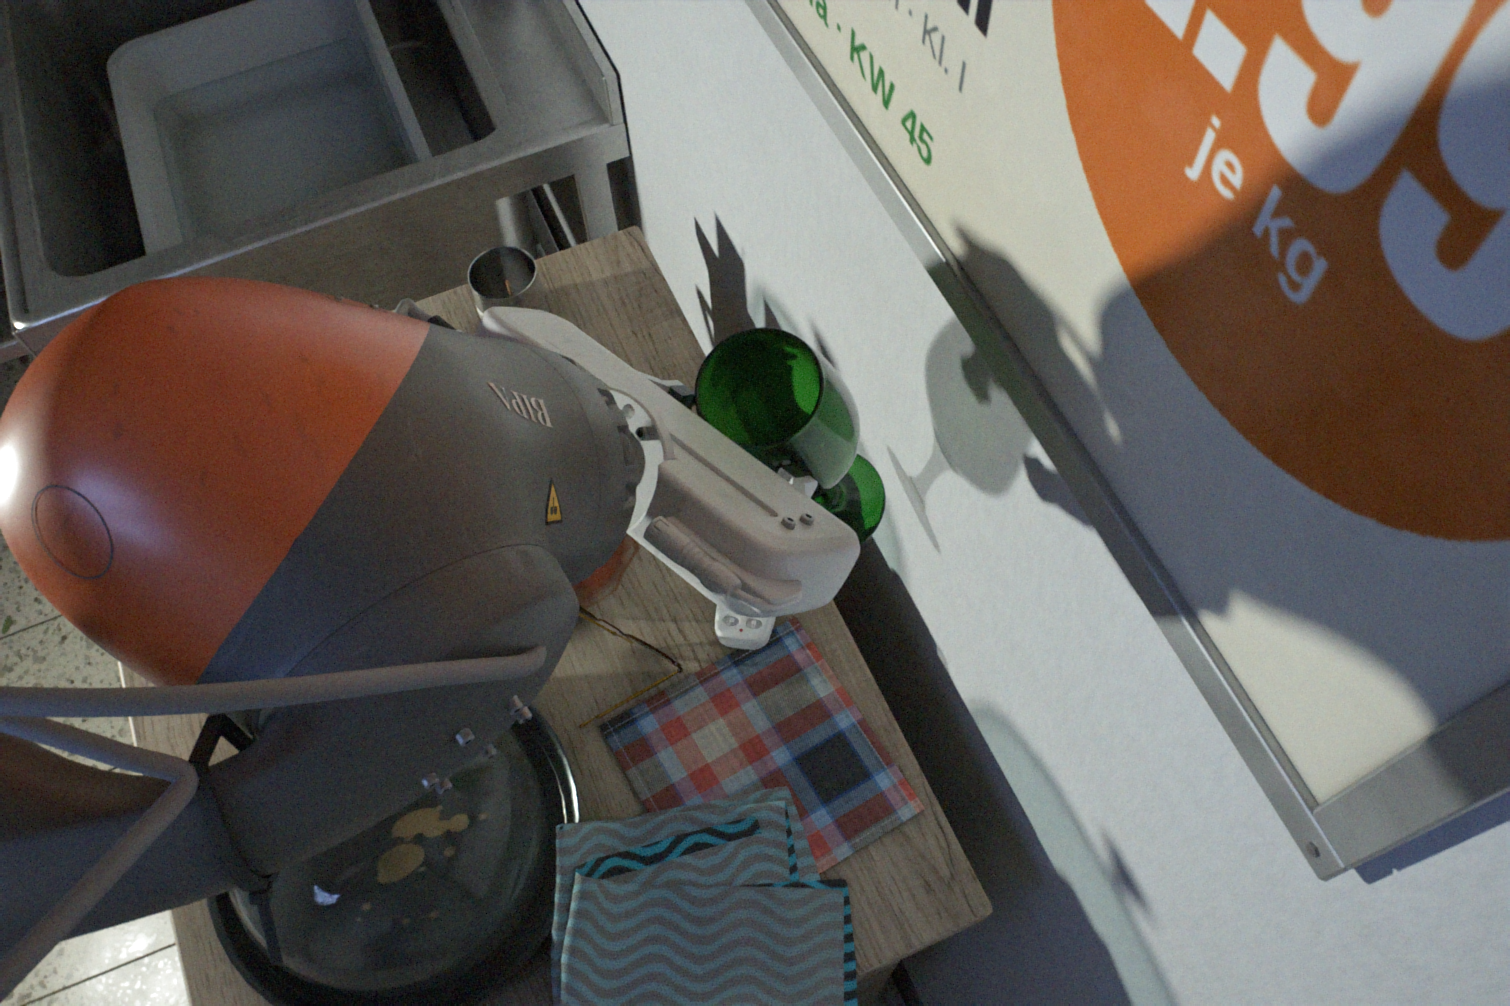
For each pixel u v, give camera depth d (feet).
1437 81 0.838
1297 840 1.415
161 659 1.065
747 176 2.779
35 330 3.533
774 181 2.594
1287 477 1.199
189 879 1.024
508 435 1.199
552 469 1.295
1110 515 1.574
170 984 5.365
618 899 2.481
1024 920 2.955
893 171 1.858
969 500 2.207
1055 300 1.529
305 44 4.951
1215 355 1.240
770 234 2.784
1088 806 2.214
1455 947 1.264
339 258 3.998
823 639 2.800
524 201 4.269
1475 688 1.043
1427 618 1.072
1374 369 1.019
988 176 1.571
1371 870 1.372
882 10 1.676
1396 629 1.121
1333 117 0.950
